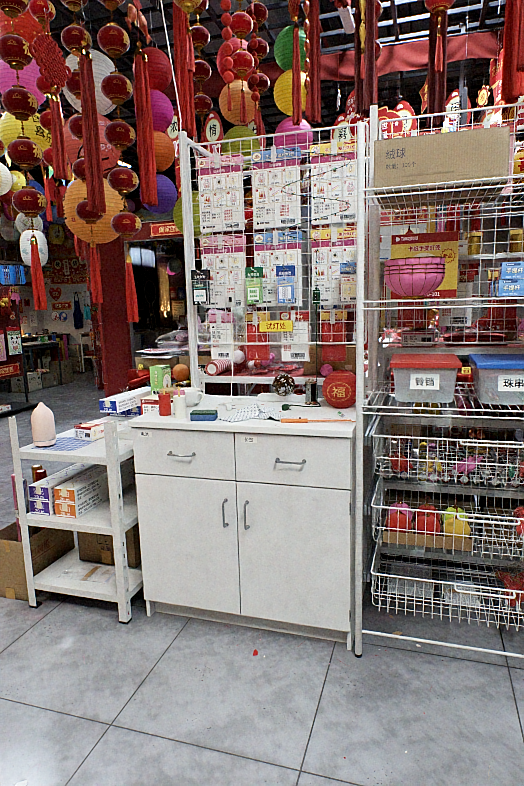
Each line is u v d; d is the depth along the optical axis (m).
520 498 2.266
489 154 1.587
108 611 2.232
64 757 1.512
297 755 1.498
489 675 1.794
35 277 2.583
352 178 2.223
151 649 1.978
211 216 2.407
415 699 1.695
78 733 1.596
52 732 1.603
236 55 2.562
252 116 3.321
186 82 2.663
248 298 2.360
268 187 2.335
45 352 10.716
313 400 2.218
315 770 1.448
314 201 2.288
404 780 1.411
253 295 2.350
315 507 1.867
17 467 2.163
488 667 1.833
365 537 2.325
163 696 1.738
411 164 1.655
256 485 1.921
